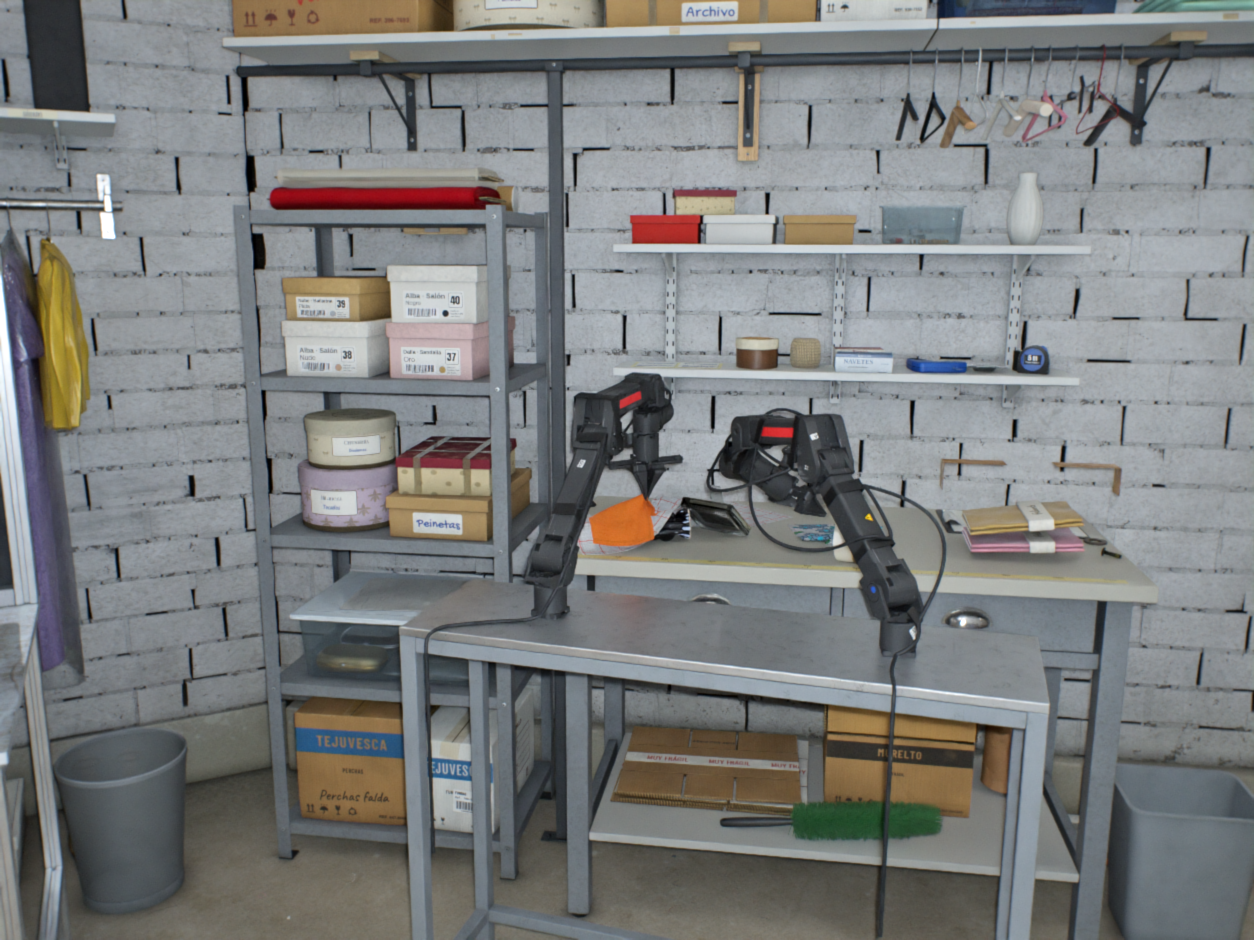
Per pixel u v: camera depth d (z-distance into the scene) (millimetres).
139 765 2659
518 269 2812
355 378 2441
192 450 2933
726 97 2646
